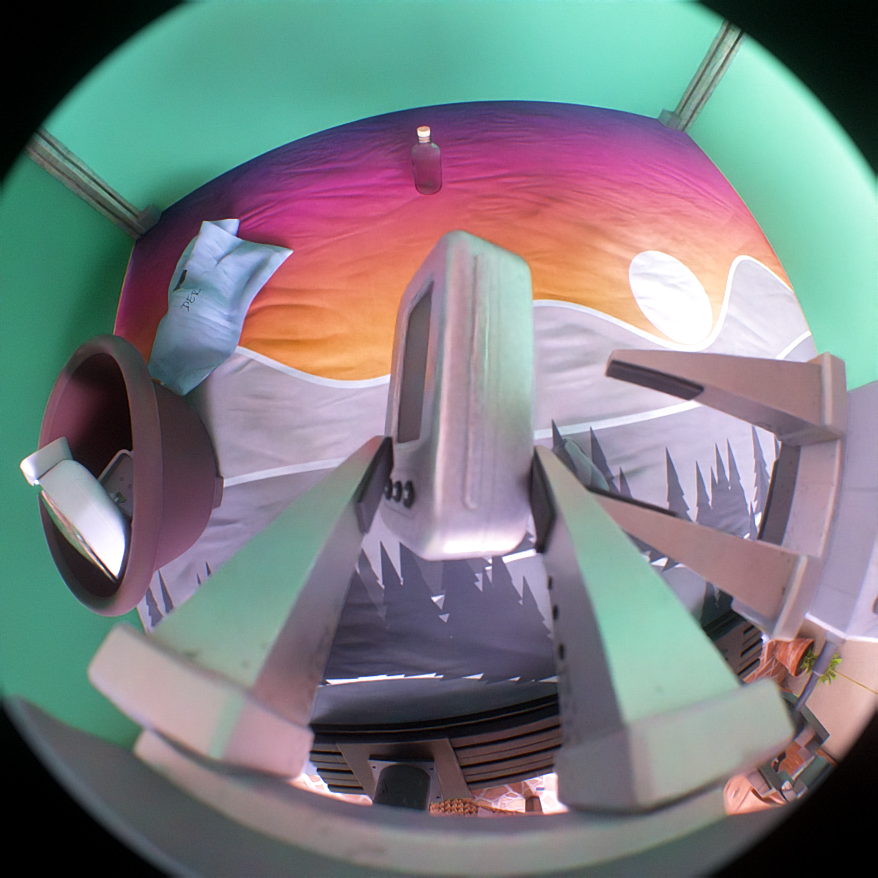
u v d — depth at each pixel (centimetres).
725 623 26.4
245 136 32.3
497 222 33.8
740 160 27.8
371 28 19.0
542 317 32.4
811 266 25.0
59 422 19.9
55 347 22.8
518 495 8.2
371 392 32.4
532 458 8.6
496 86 33.5
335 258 34.1
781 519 7.4
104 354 19.3
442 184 34.7
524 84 32.9
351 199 35.1
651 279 32.4
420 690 29.3
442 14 17.8
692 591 28.8
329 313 33.4
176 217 37.5
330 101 31.7
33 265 15.4
